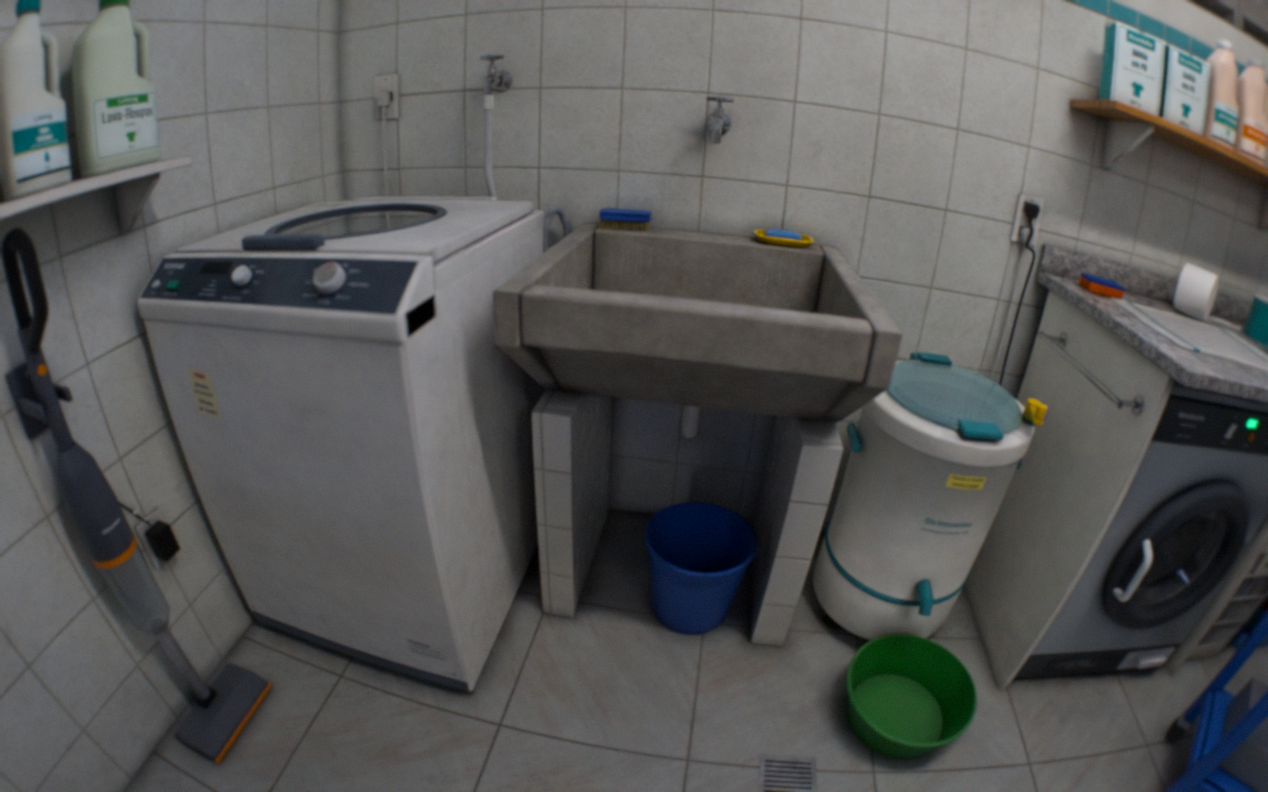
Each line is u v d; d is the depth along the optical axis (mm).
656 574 1278
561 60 1221
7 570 548
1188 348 758
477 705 1109
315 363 786
